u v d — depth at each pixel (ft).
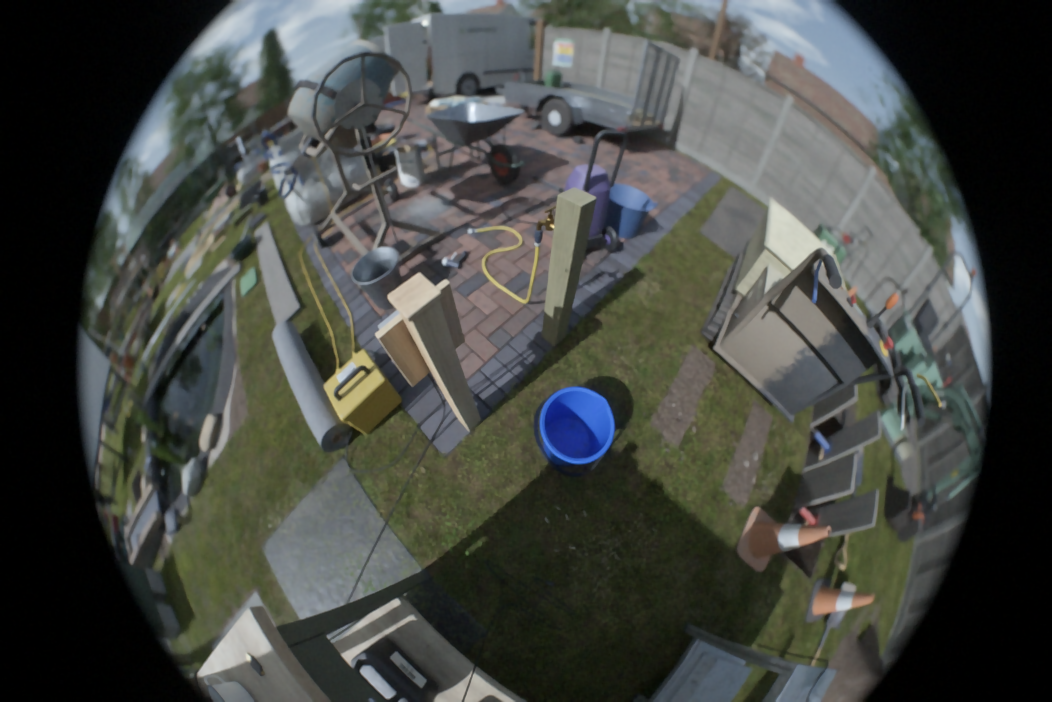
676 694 1.607
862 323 1.399
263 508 2.804
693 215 7.432
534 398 4.149
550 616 2.681
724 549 3.039
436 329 1.951
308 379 3.461
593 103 8.380
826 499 2.562
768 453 3.775
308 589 2.373
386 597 1.783
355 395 3.181
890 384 3.951
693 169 10.112
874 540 2.290
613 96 10.528
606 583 2.910
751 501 3.376
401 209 6.642
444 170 7.935
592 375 4.378
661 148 11.178
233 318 4.657
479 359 4.424
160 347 3.740
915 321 3.013
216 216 9.497
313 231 5.271
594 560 3.063
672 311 5.185
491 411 4.015
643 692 1.980
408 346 2.153
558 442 3.819
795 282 2.113
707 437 3.926
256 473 3.061
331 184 5.960
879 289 6.131
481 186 7.272
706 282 5.763
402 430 3.761
